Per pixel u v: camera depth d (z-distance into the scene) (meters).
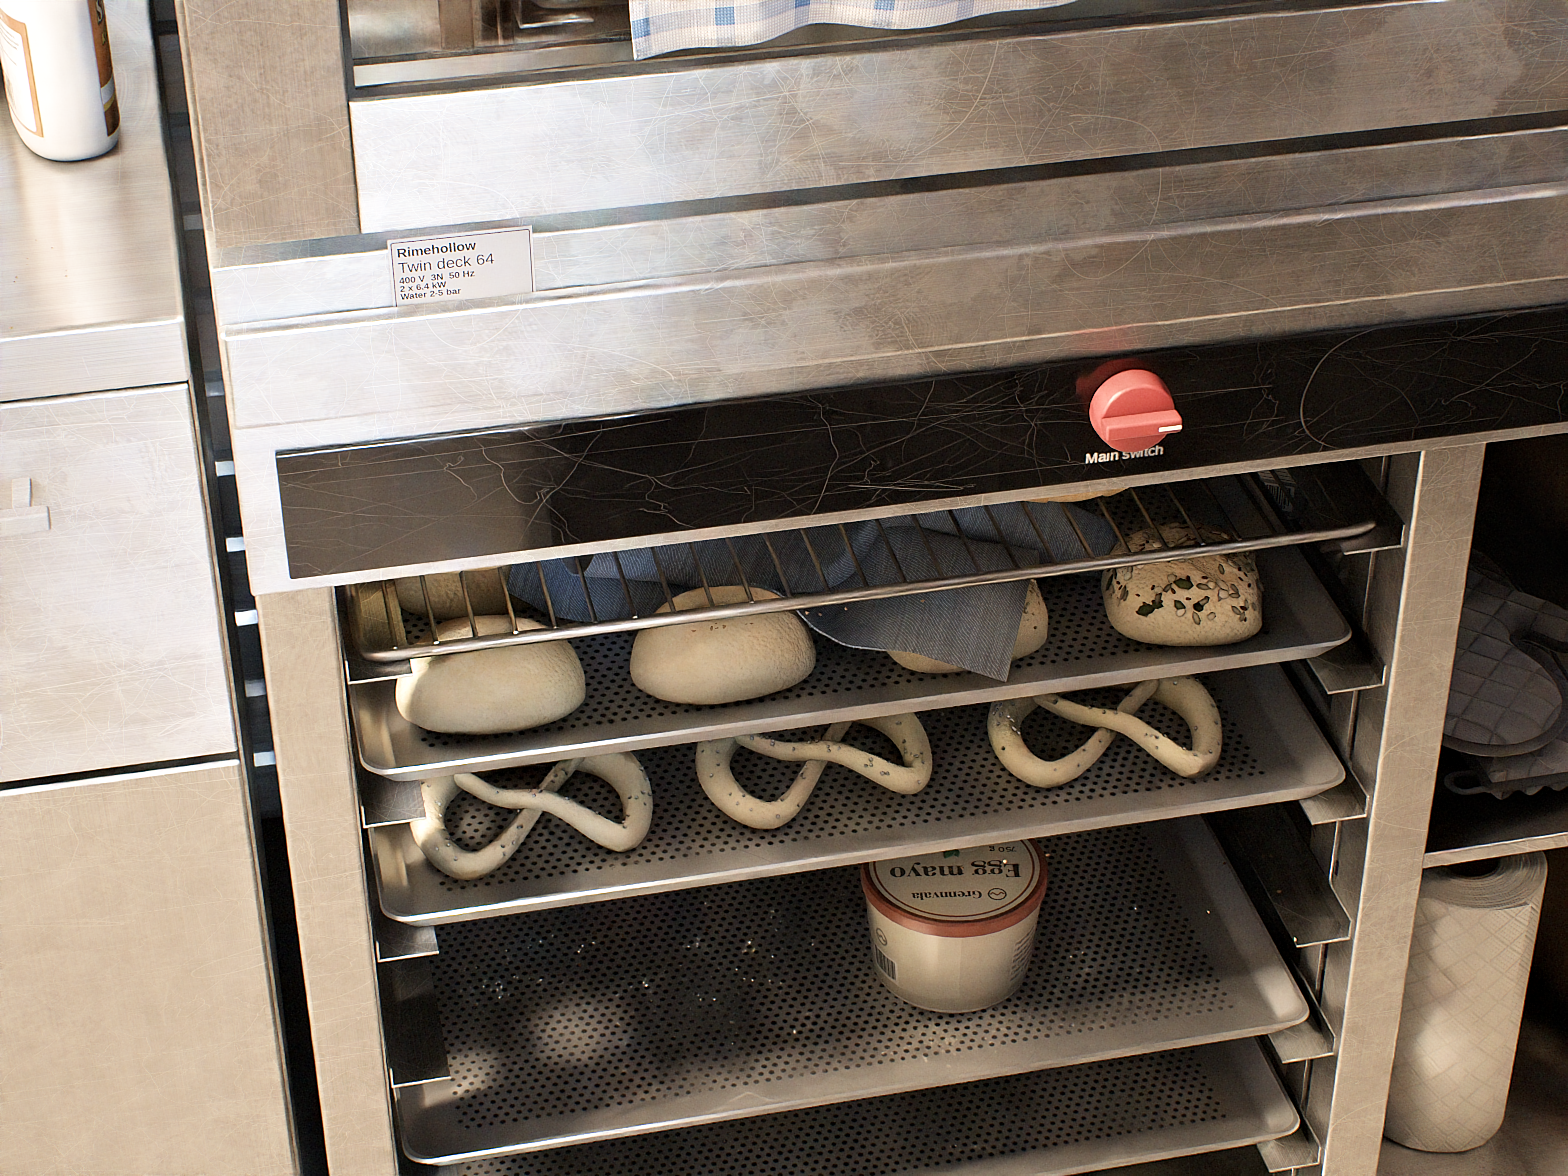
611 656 1.792
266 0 1.320
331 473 1.475
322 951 1.697
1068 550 1.836
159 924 1.756
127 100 1.756
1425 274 1.544
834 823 1.817
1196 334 1.548
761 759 1.871
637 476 1.516
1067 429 1.558
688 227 1.447
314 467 1.471
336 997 1.718
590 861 1.787
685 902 2.064
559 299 1.441
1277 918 2.329
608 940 2.031
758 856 1.791
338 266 1.418
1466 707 1.895
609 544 1.540
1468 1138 2.109
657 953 2.019
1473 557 2.090
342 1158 1.789
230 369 1.422
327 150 1.366
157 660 1.654
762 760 1.870
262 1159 1.878
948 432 1.543
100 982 1.771
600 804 1.834
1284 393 1.576
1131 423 1.534
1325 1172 1.993
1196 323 1.544
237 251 1.417
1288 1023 1.937
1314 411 1.587
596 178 1.404
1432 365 1.588
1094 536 1.841
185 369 1.553
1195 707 1.882
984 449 1.554
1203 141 1.466
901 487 1.556
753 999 1.980
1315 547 2.068
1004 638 1.751
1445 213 1.526
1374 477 1.747
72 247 1.600
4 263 1.585
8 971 1.751
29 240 1.607
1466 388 1.601
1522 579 2.116
